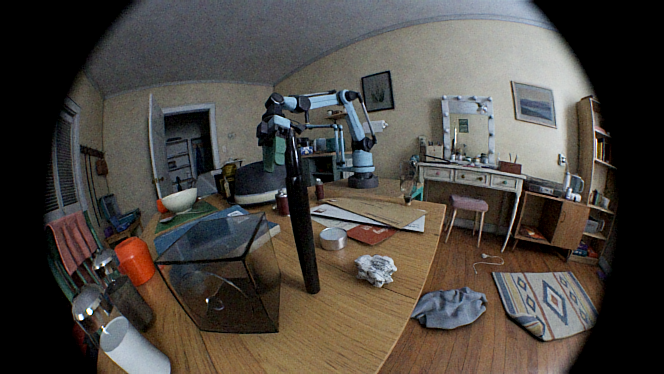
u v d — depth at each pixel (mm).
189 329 90
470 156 1305
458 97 1126
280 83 2863
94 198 643
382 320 110
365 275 151
